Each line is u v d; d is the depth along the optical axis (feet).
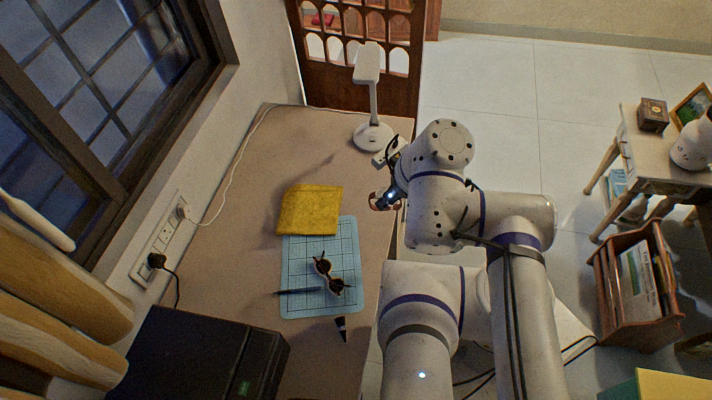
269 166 4.369
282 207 4.019
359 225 3.880
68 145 2.631
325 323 3.335
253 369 2.683
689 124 4.653
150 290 3.421
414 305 2.444
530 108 8.261
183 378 2.653
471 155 2.308
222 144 4.246
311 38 10.070
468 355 3.166
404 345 2.233
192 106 3.881
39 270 1.811
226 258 3.731
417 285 2.636
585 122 7.965
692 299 5.781
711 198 5.850
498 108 8.299
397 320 2.445
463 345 3.180
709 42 8.851
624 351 5.411
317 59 5.984
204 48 4.119
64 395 2.665
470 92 8.624
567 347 3.291
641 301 4.990
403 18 9.303
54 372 1.910
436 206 2.182
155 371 2.686
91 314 2.157
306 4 10.233
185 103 3.920
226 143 4.324
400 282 2.727
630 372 5.252
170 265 3.652
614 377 5.227
